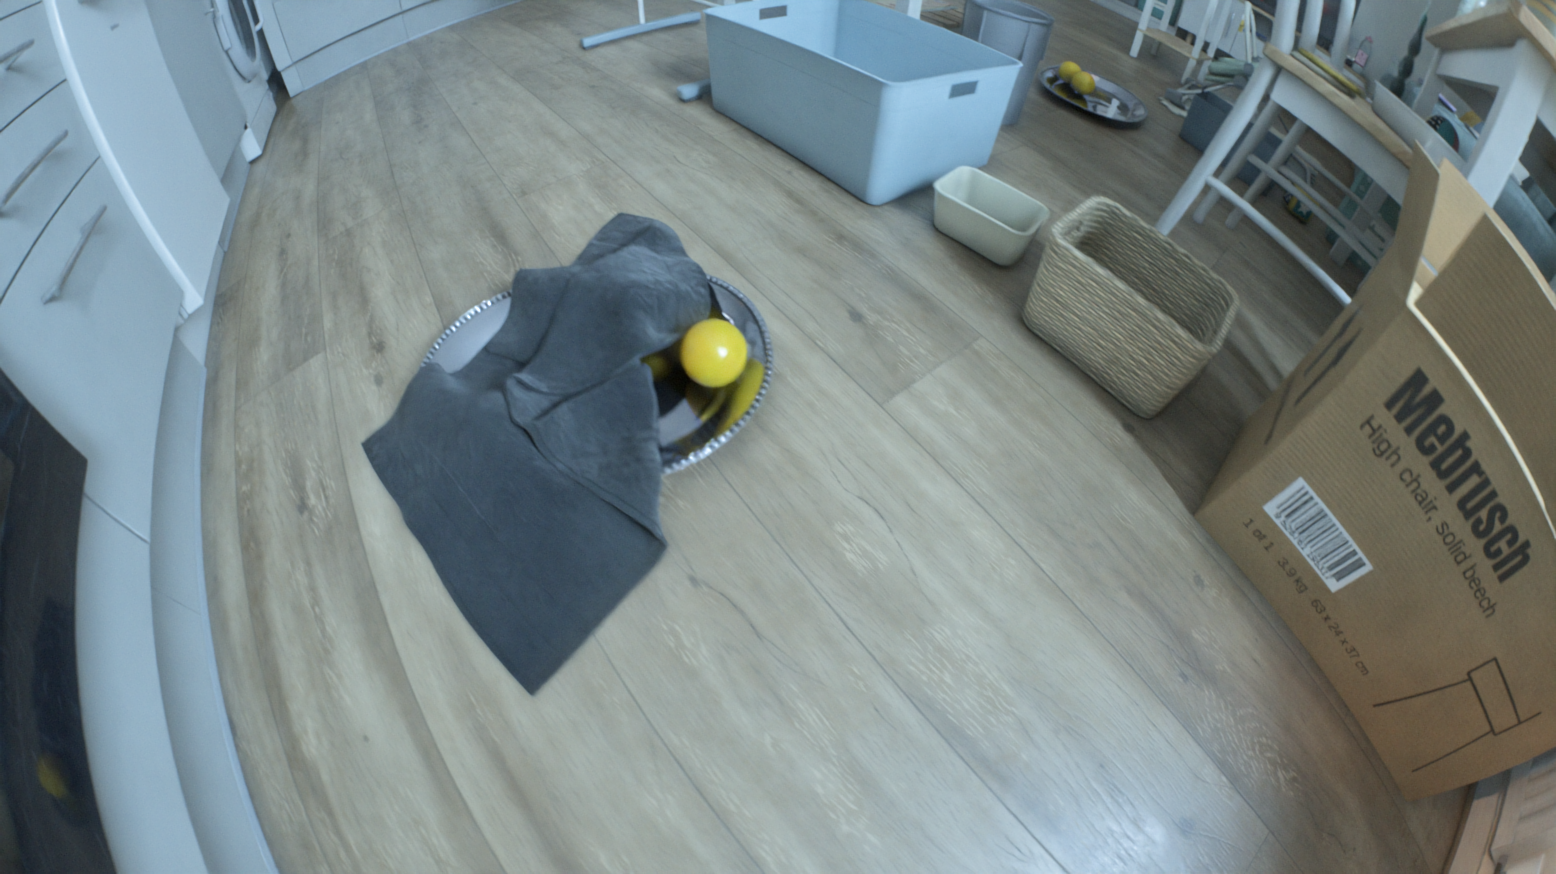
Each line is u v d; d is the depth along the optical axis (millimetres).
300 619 443
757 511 547
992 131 885
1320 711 379
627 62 1254
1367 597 338
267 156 1139
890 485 566
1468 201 216
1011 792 387
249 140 1070
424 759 384
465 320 657
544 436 524
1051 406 630
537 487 510
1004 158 988
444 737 399
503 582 488
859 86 711
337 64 1541
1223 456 590
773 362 657
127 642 227
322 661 421
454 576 487
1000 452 591
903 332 691
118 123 337
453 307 710
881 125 728
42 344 200
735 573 509
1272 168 775
